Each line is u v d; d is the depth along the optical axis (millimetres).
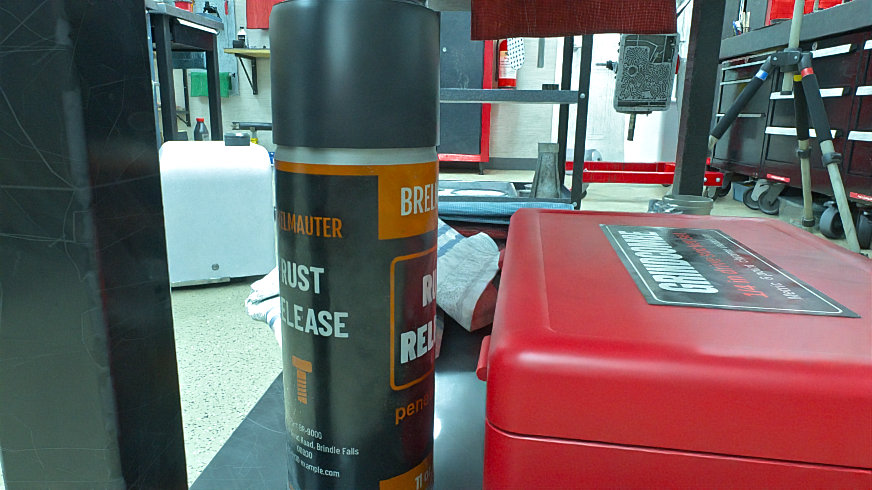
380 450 228
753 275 320
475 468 275
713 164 3414
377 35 193
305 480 236
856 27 2070
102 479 154
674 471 211
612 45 4527
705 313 258
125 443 156
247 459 279
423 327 230
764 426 202
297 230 212
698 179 866
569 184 3897
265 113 4887
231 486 258
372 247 208
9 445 154
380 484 231
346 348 216
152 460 169
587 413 211
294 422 235
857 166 2108
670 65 3268
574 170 1837
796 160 2520
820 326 245
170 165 1430
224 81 4751
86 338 145
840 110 2221
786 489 206
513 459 220
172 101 2678
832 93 2234
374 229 207
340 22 190
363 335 215
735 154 3134
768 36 2717
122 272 152
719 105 3363
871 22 1989
